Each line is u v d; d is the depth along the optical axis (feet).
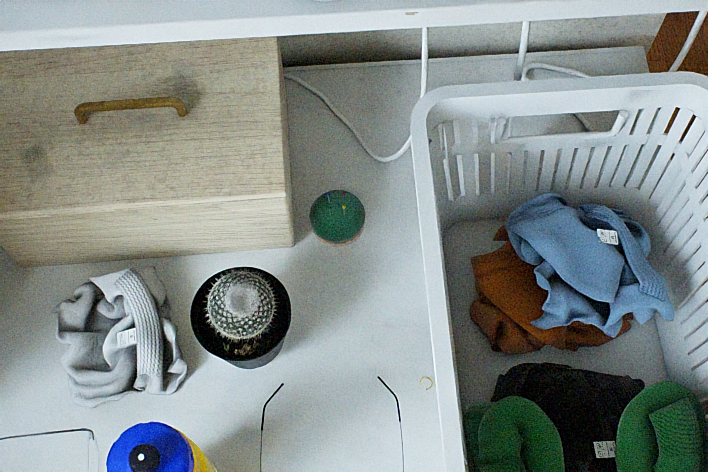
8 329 3.099
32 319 3.113
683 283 2.895
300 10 2.150
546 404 2.776
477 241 3.203
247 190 2.835
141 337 2.951
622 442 2.629
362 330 3.080
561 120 3.429
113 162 2.885
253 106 2.969
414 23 2.192
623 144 2.931
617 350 3.025
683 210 2.884
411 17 2.170
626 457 2.619
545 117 3.436
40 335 3.088
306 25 2.173
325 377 3.011
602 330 2.966
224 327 2.753
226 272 2.908
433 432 2.928
